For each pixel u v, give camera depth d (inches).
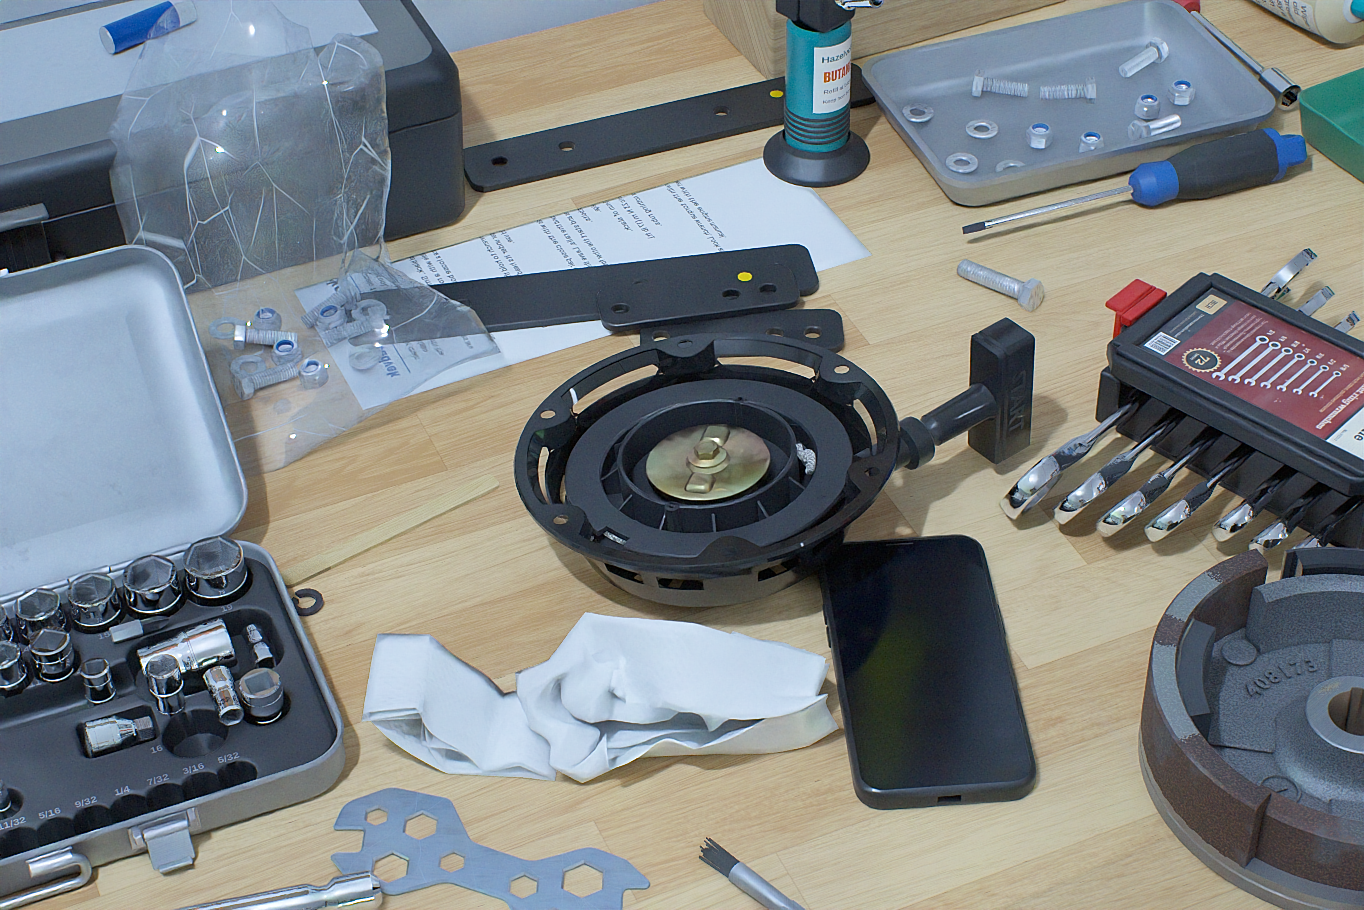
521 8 57.20
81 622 41.07
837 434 42.95
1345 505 42.77
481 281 49.08
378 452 45.49
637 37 56.42
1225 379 43.83
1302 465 42.37
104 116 47.18
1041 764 39.27
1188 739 37.07
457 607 42.32
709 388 44.45
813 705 38.66
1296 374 43.89
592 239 50.40
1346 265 49.15
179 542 43.09
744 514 41.51
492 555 43.30
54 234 46.93
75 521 42.80
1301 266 46.62
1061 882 37.44
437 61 48.52
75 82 48.08
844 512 40.44
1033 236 50.15
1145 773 38.75
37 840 37.93
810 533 40.09
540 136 53.05
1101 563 42.77
